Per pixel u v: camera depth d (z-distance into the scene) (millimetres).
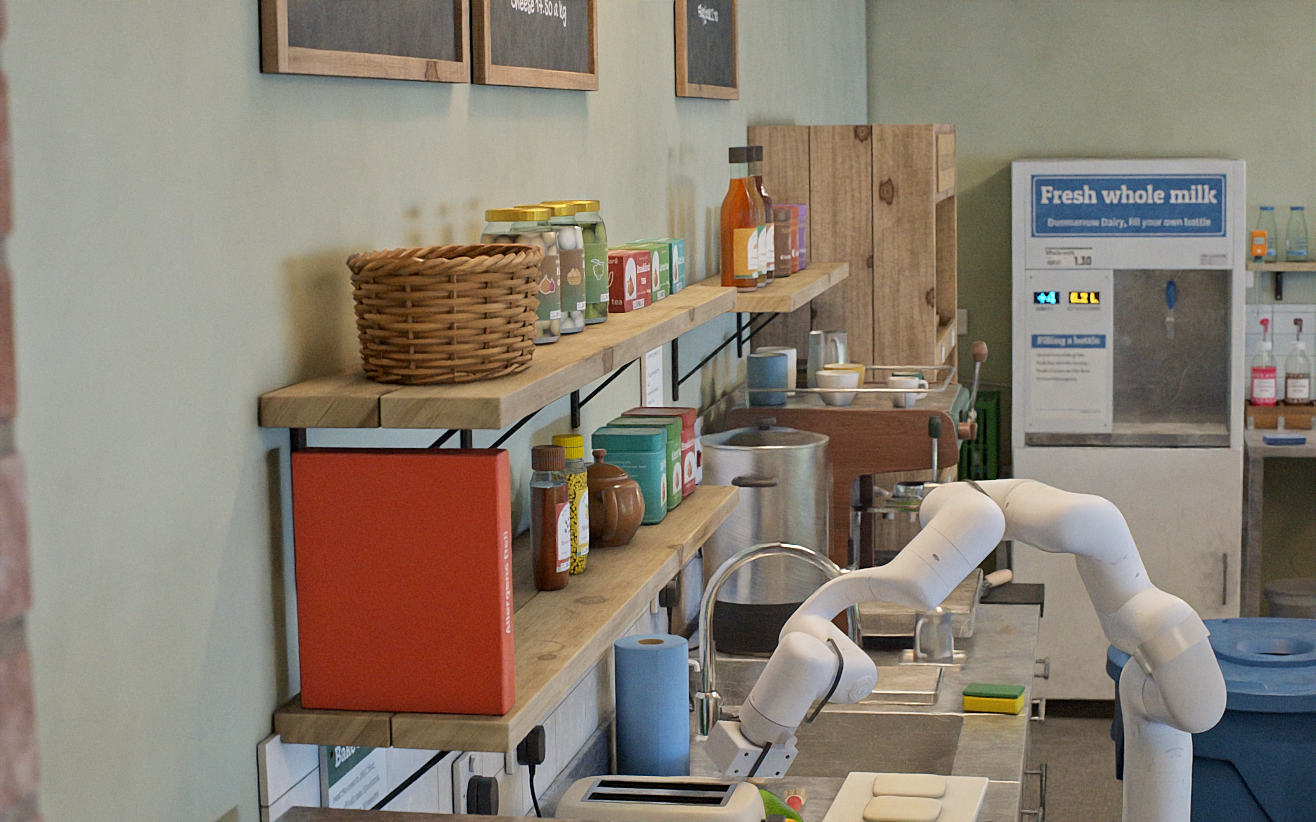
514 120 3070
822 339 4764
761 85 5379
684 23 4234
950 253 5937
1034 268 7275
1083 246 7237
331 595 2145
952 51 7871
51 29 1683
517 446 3097
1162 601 3000
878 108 7943
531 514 2706
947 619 4338
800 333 5183
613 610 2599
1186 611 3000
